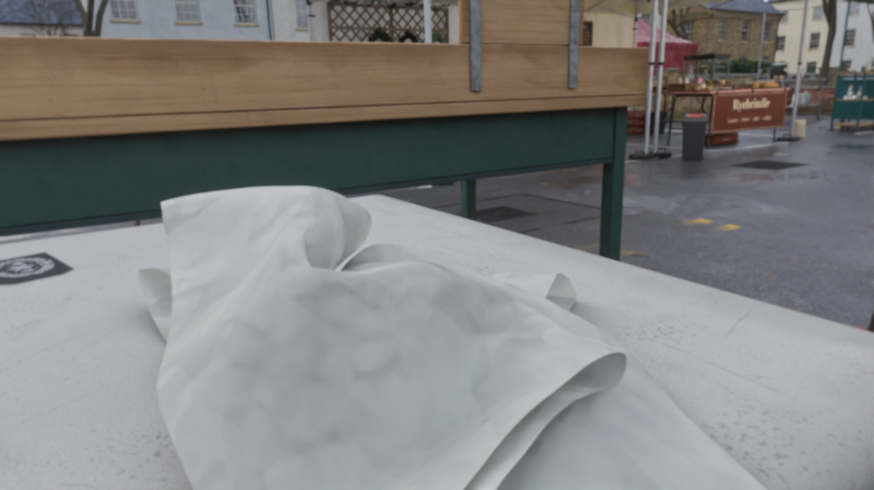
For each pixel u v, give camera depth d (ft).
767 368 0.884
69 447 0.730
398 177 3.823
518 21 3.931
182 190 3.156
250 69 3.104
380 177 3.756
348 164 3.624
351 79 3.405
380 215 2.031
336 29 24.923
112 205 2.997
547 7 4.033
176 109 2.958
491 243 1.630
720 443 0.704
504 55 3.927
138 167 3.024
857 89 33.607
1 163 2.725
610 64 4.445
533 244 1.608
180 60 2.924
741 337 0.992
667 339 0.992
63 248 1.698
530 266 1.413
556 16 4.088
